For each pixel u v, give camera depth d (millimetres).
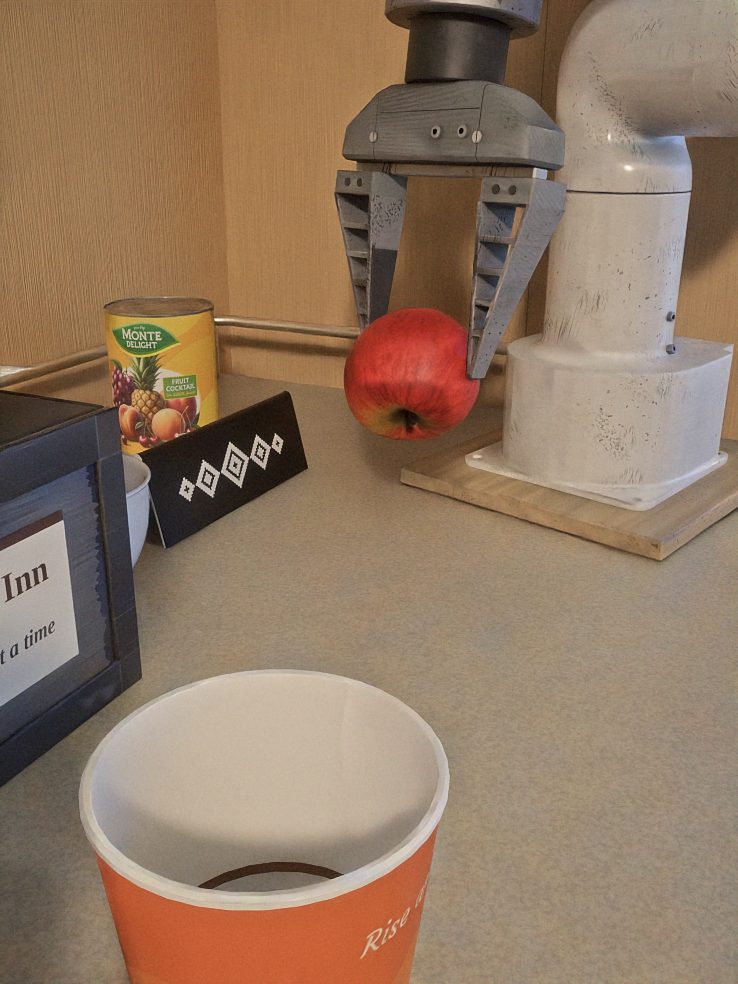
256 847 258
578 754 362
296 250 893
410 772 231
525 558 526
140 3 761
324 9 809
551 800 338
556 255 578
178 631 448
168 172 826
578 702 395
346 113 830
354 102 824
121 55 751
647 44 493
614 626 455
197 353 662
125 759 225
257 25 839
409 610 469
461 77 465
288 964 184
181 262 863
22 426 342
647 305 563
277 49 838
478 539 550
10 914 287
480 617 463
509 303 479
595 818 329
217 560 521
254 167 884
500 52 471
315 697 247
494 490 588
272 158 874
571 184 555
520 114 444
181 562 518
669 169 539
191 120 844
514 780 348
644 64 497
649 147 545
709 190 729
